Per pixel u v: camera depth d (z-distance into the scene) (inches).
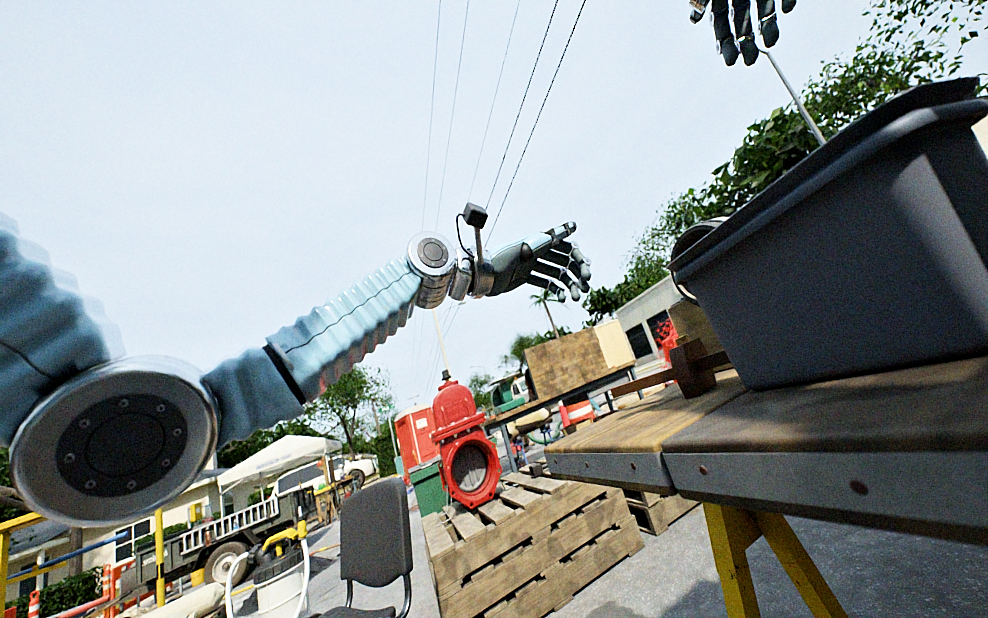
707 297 13.20
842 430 6.61
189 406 8.87
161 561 86.10
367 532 50.30
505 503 80.40
